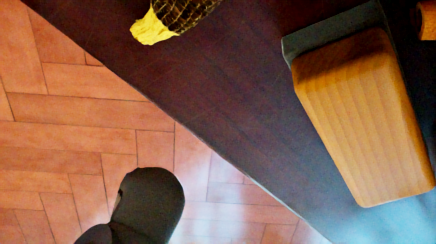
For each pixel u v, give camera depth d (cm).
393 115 21.7
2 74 131.4
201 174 163.0
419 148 23.4
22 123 145.7
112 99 137.7
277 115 27.7
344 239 37.8
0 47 124.6
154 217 11.4
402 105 21.3
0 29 120.4
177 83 26.0
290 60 22.7
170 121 144.1
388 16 22.7
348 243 38.3
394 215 35.2
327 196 33.6
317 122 22.2
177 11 20.3
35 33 121.2
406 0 22.1
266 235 191.7
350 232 37.1
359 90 20.6
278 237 192.7
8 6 115.5
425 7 21.0
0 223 188.1
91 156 156.8
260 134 29.0
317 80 20.5
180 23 20.6
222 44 24.1
